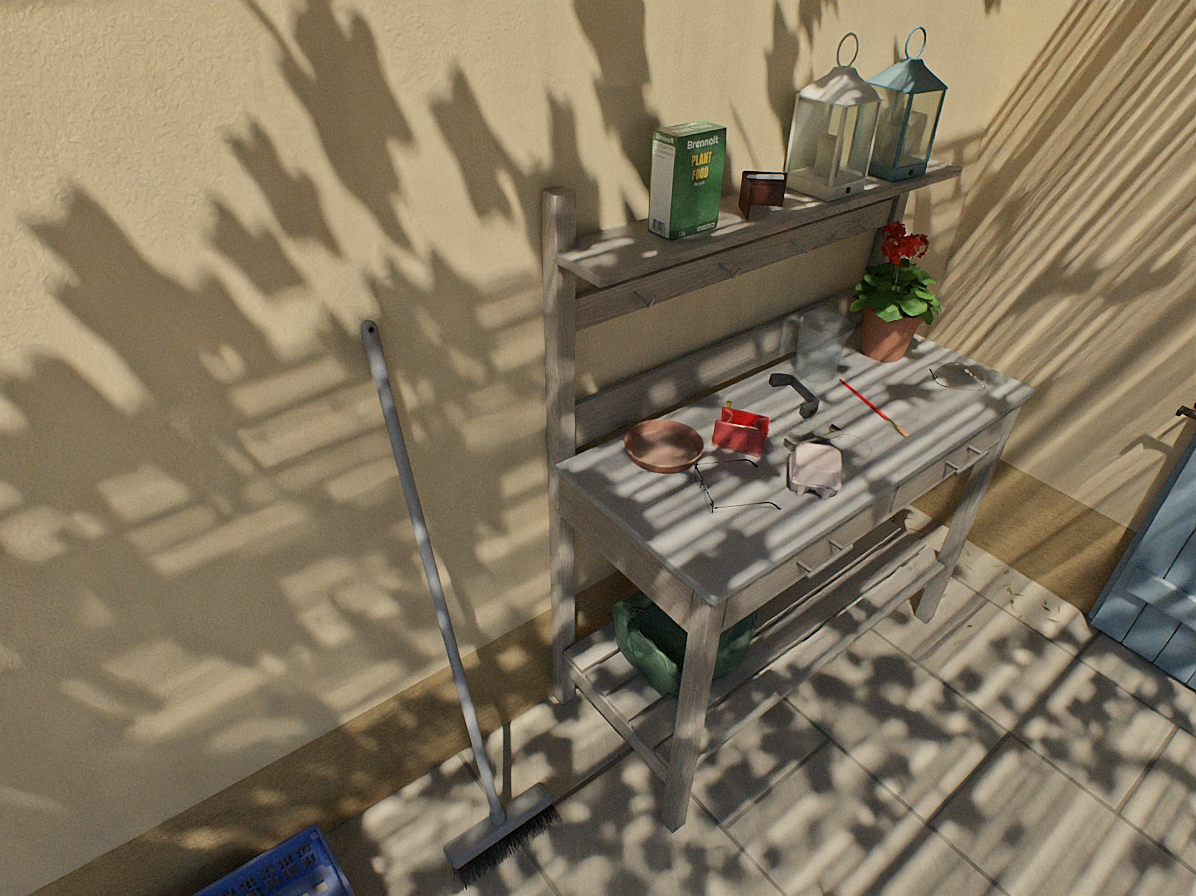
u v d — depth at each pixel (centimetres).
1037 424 232.2
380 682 166.3
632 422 171.6
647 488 153.7
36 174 85.2
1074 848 179.4
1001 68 203.1
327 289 115.1
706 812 187.4
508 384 147.5
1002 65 202.7
